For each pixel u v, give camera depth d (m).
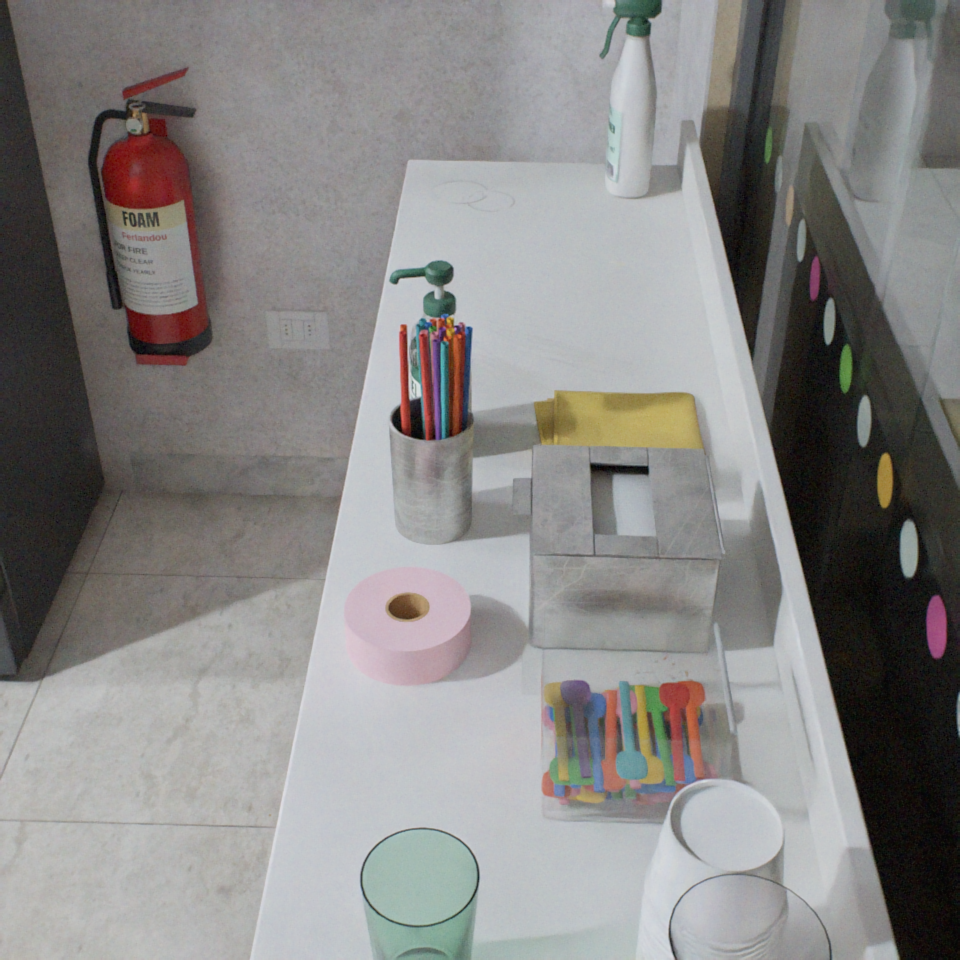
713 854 0.789
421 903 0.923
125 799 2.174
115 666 2.418
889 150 1.990
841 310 2.147
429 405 1.171
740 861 0.785
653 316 1.582
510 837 0.969
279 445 2.760
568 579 1.080
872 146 1.987
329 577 1.199
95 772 2.219
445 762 1.025
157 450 2.778
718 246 1.574
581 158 2.375
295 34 2.265
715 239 1.588
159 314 2.395
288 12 2.244
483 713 1.066
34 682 2.385
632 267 1.682
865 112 1.957
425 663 1.080
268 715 2.323
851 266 2.101
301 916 0.915
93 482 2.744
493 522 1.264
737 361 1.366
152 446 2.773
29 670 2.410
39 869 2.065
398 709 1.069
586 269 1.677
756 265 2.057
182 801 2.171
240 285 2.546
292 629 2.498
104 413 2.729
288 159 2.395
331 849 0.959
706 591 1.082
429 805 0.992
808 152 1.949
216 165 2.407
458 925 0.910
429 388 1.162
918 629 2.063
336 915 0.915
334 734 1.048
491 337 1.541
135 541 2.705
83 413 2.671
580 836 0.970
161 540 2.708
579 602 1.094
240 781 2.205
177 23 2.262
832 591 2.590
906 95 1.941
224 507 2.797
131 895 2.027
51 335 2.479
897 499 2.191
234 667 2.417
